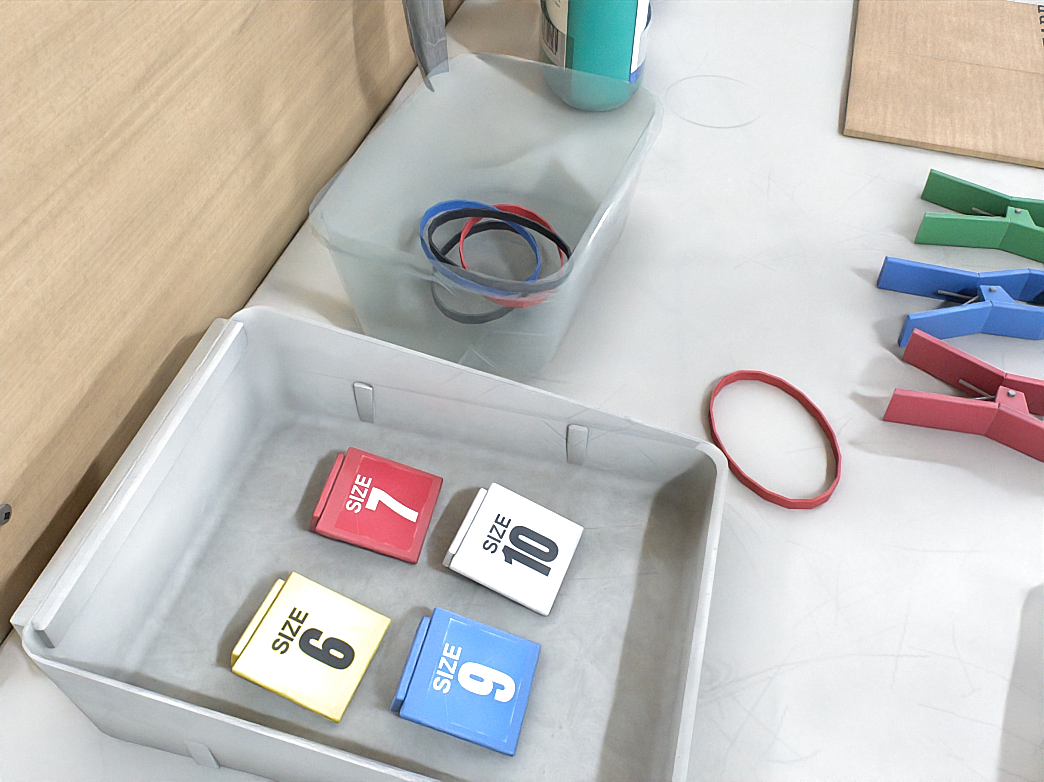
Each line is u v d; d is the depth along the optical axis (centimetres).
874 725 34.7
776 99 63.0
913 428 44.2
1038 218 53.6
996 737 34.5
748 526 40.4
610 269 51.2
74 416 37.9
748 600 38.0
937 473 42.5
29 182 32.8
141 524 35.0
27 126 32.2
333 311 48.6
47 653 30.7
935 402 43.1
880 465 42.7
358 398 41.7
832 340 48.0
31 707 34.4
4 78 30.8
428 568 38.3
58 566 31.3
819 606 37.9
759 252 52.5
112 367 39.6
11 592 36.5
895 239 53.5
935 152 59.3
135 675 35.0
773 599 38.1
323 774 30.7
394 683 35.1
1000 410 42.7
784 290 50.4
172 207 41.3
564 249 48.9
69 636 31.8
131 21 36.2
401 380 40.6
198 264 44.3
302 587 36.1
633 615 37.1
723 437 43.6
